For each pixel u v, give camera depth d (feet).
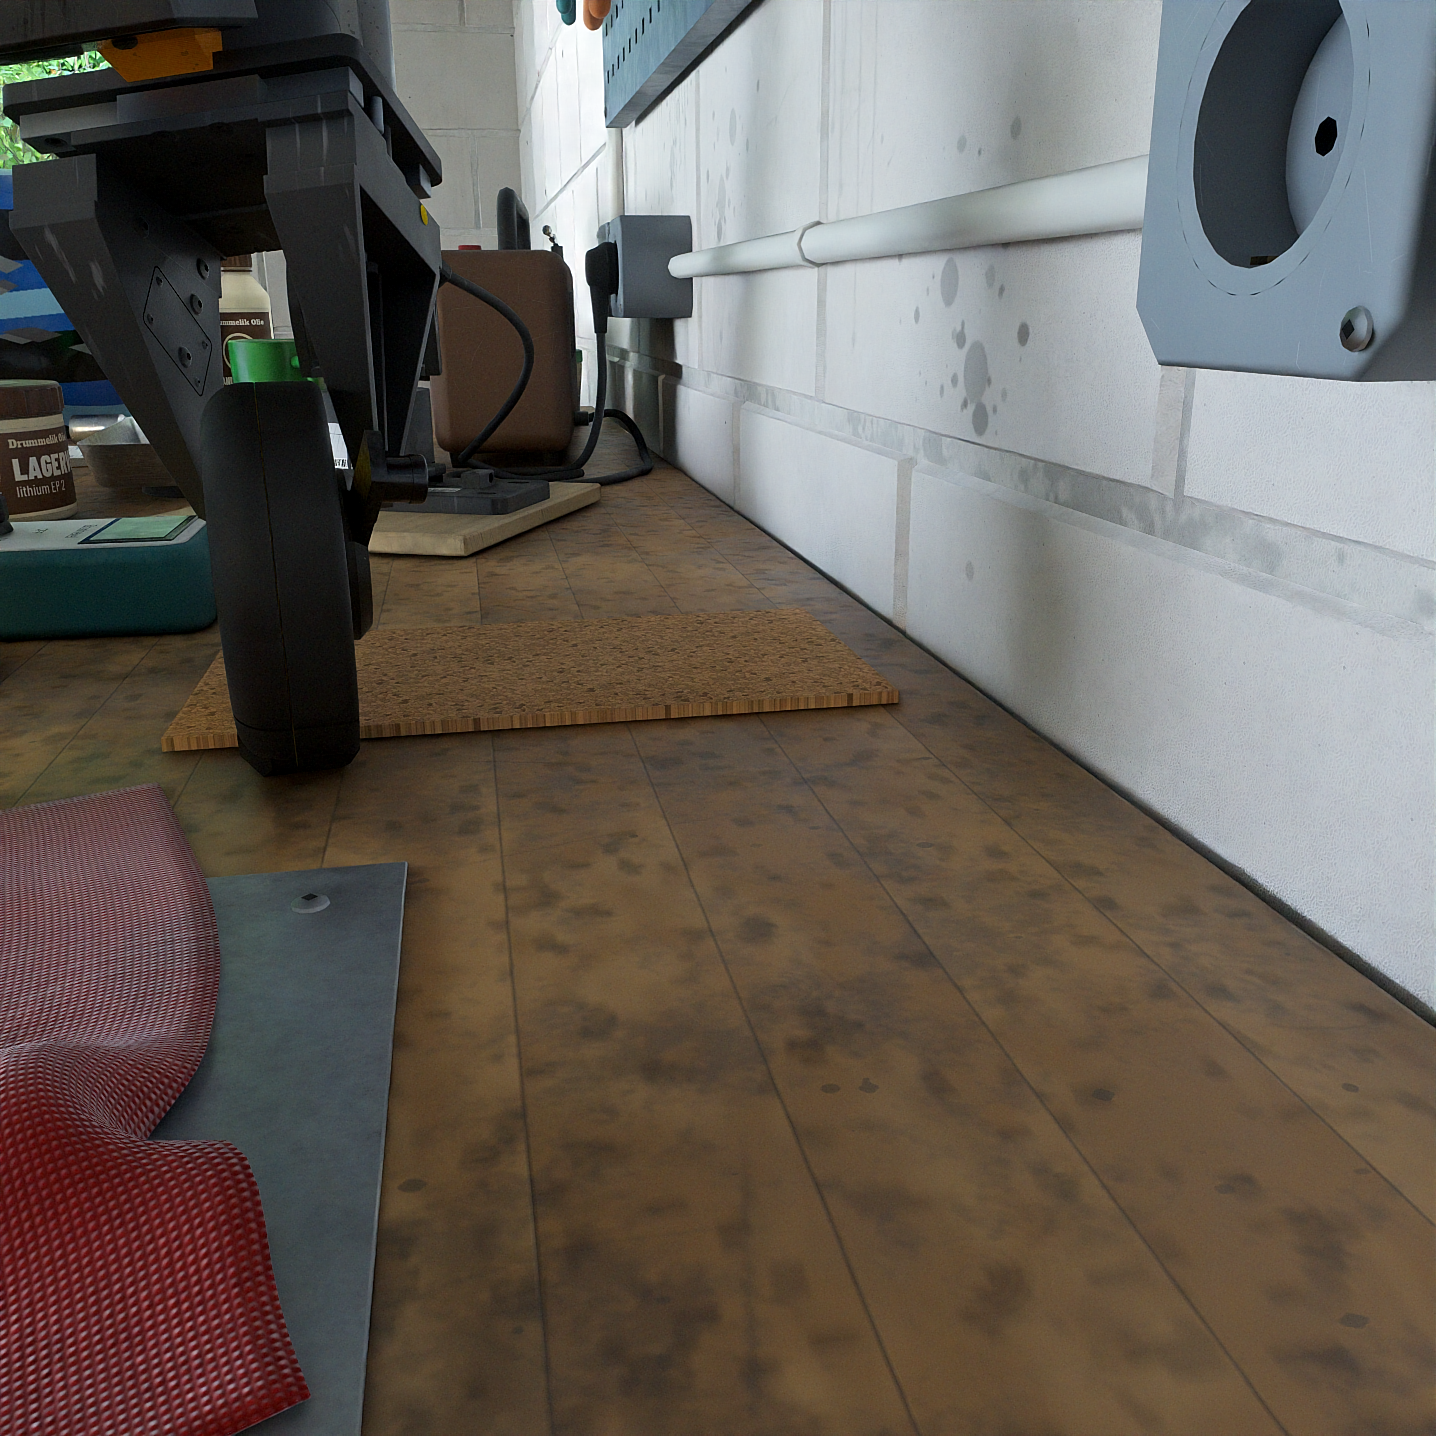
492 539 2.280
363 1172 0.643
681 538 2.385
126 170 1.194
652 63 3.000
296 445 1.067
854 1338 0.544
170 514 2.422
